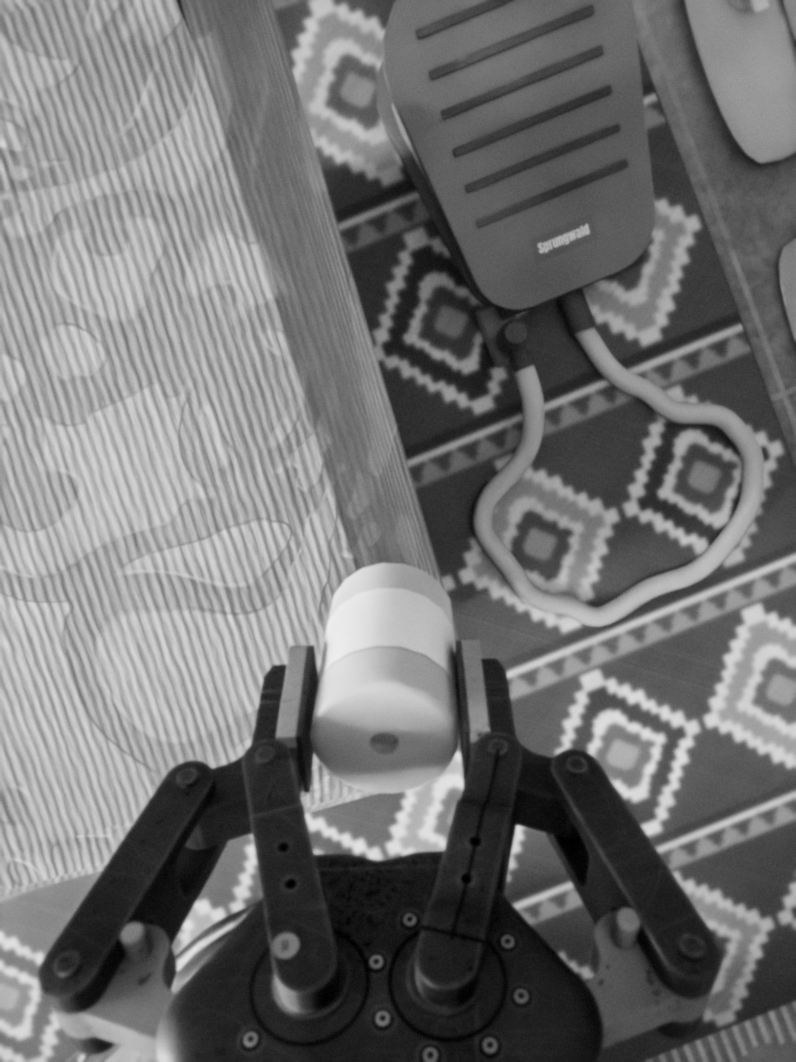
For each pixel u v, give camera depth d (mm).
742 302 687
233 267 324
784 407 695
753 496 680
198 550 334
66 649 337
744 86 646
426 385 685
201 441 330
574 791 192
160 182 320
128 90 317
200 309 325
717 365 686
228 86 323
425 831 722
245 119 325
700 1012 163
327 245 349
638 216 623
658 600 705
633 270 678
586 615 688
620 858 177
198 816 192
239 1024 151
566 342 683
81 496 332
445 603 260
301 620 337
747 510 682
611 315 681
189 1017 152
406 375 684
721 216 680
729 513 698
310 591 337
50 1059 739
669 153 669
